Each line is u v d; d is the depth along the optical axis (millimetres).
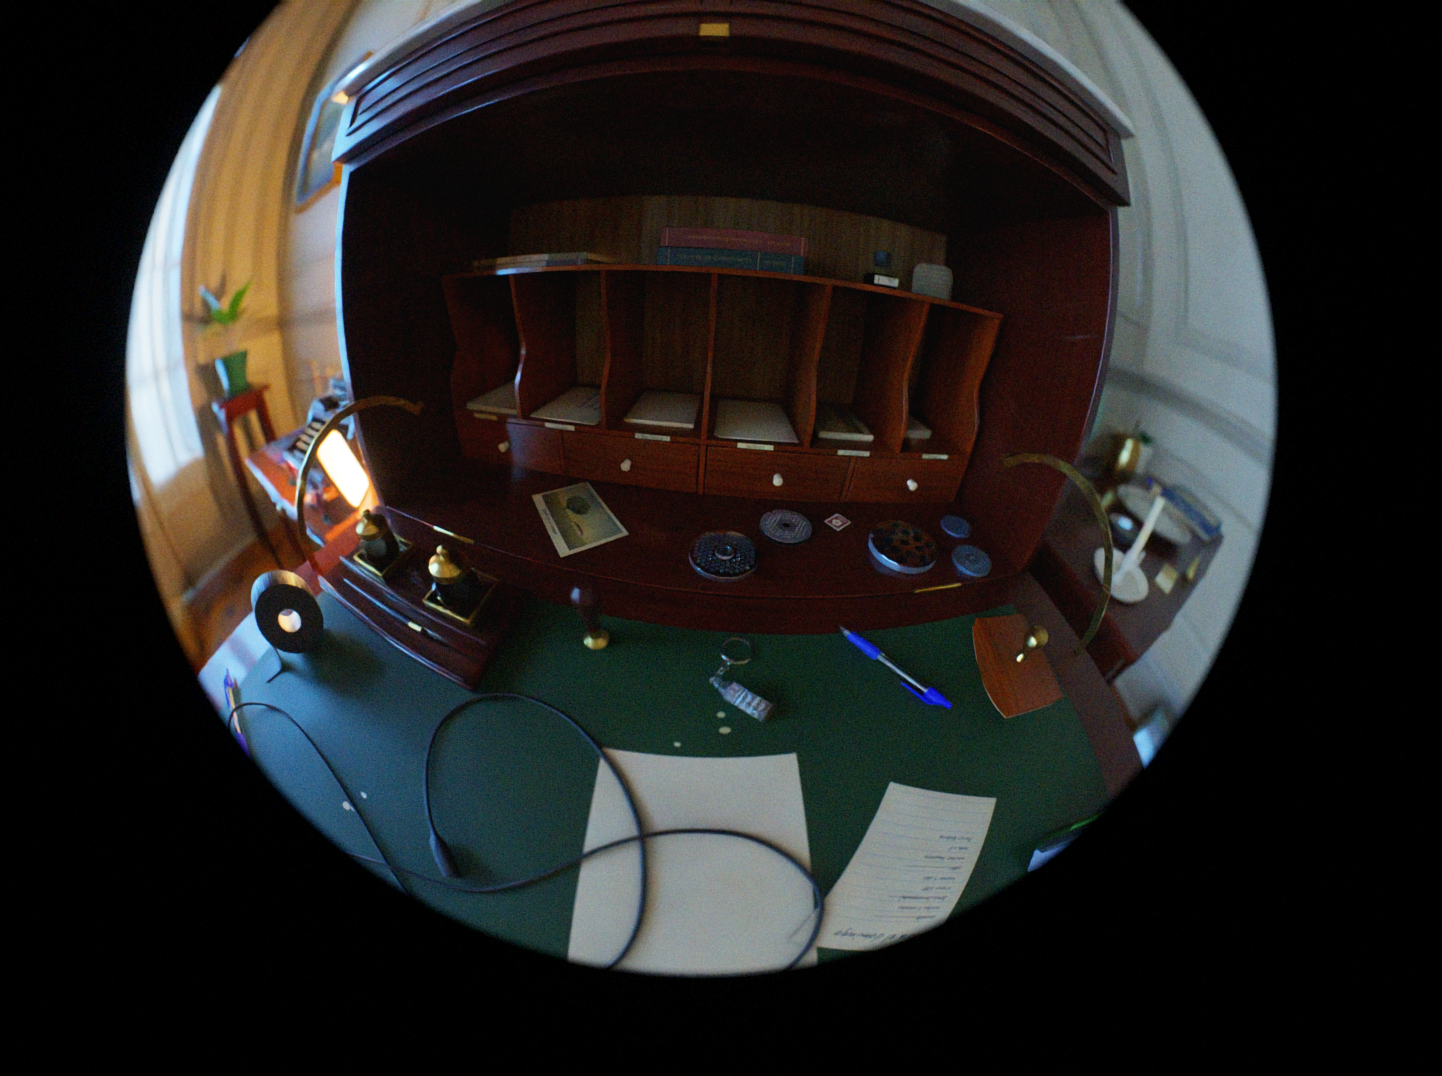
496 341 598
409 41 127
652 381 680
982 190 277
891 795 100
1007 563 314
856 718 176
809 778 132
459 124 212
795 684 215
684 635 266
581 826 88
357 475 450
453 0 385
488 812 75
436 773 86
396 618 184
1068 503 434
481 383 564
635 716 184
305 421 986
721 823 102
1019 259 338
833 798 112
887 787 109
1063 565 292
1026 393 340
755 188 490
